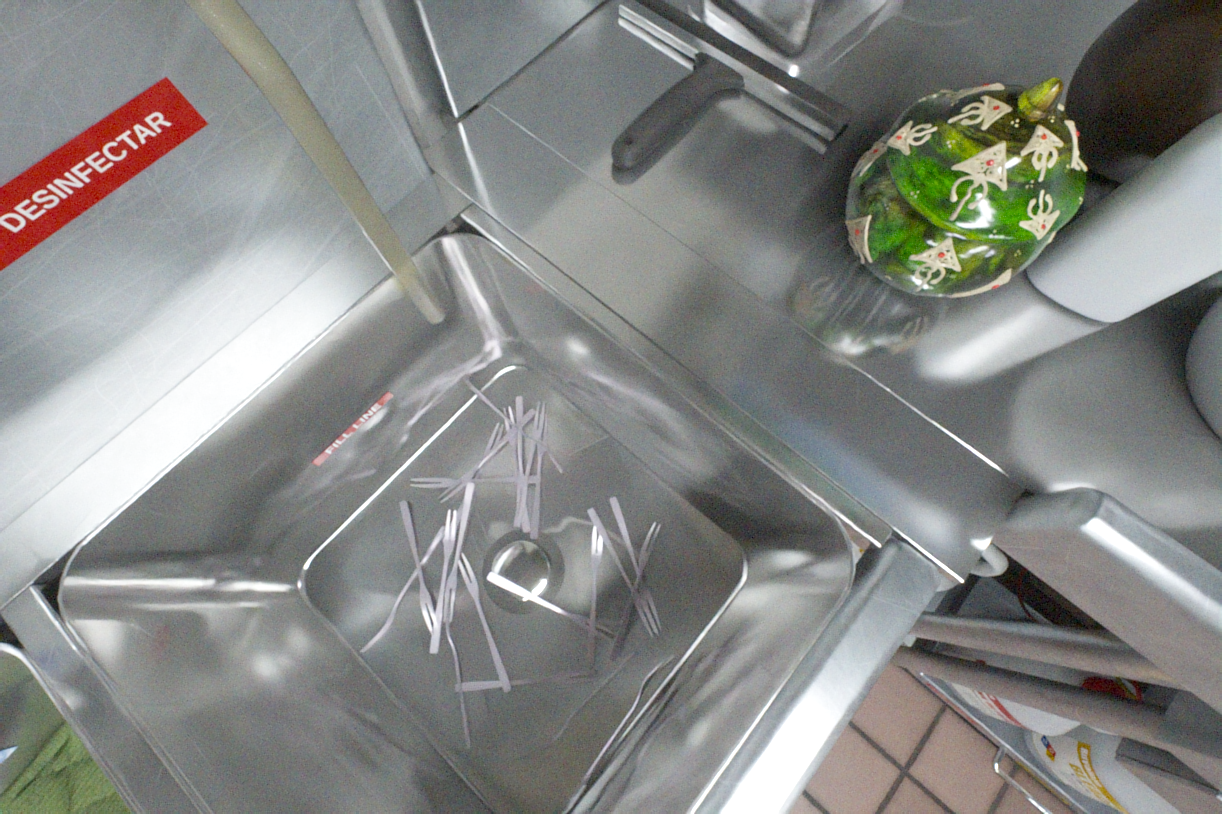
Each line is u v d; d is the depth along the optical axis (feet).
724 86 1.646
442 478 2.260
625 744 1.905
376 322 1.551
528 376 2.415
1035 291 1.440
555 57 1.723
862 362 1.380
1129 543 1.048
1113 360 1.375
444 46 1.433
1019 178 1.043
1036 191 1.058
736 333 1.409
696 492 2.039
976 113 1.060
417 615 2.103
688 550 2.170
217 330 1.365
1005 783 3.489
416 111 1.767
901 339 1.399
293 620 1.941
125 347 1.210
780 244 1.494
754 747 1.108
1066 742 2.976
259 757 1.296
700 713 1.448
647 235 1.508
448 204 1.548
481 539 2.192
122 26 0.862
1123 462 1.291
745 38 1.723
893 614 1.178
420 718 1.990
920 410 1.338
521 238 1.510
